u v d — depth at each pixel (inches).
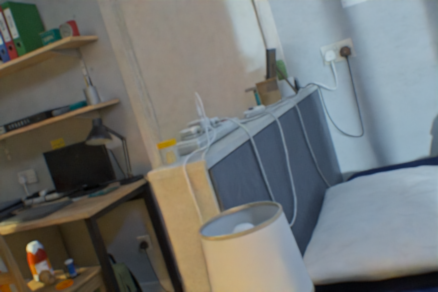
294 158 59.14
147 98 100.96
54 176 105.37
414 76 79.30
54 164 104.60
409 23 77.78
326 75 84.52
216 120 46.34
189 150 41.48
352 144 85.58
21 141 114.32
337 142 86.49
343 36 81.99
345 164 86.86
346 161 86.67
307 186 61.71
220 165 38.35
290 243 29.88
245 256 28.31
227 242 28.50
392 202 48.37
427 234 41.02
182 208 38.06
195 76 96.90
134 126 101.65
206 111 97.76
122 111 101.90
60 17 102.30
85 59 102.37
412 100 80.25
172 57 97.83
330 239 45.71
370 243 42.47
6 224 92.82
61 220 83.70
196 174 36.89
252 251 28.30
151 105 101.78
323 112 83.51
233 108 95.43
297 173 58.79
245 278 28.41
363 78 82.34
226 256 28.67
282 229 29.55
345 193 56.86
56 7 102.10
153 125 101.51
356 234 44.39
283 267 28.86
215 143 44.06
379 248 41.71
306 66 85.46
